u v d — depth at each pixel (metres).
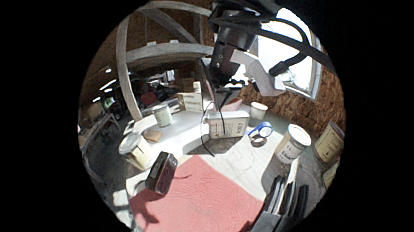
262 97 0.587
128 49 0.651
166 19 0.278
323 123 0.171
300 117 0.353
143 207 0.079
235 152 0.280
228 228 0.066
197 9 0.242
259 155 0.253
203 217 0.099
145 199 0.106
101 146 0.950
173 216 0.089
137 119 0.504
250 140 0.324
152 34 0.669
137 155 0.161
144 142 0.206
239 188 0.165
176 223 0.072
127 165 0.187
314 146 0.177
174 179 0.191
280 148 0.217
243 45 0.066
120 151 0.126
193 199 0.144
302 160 0.166
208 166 0.237
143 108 0.798
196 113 0.557
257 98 0.631
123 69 0.252
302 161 0.163
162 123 0.410
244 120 0.287
